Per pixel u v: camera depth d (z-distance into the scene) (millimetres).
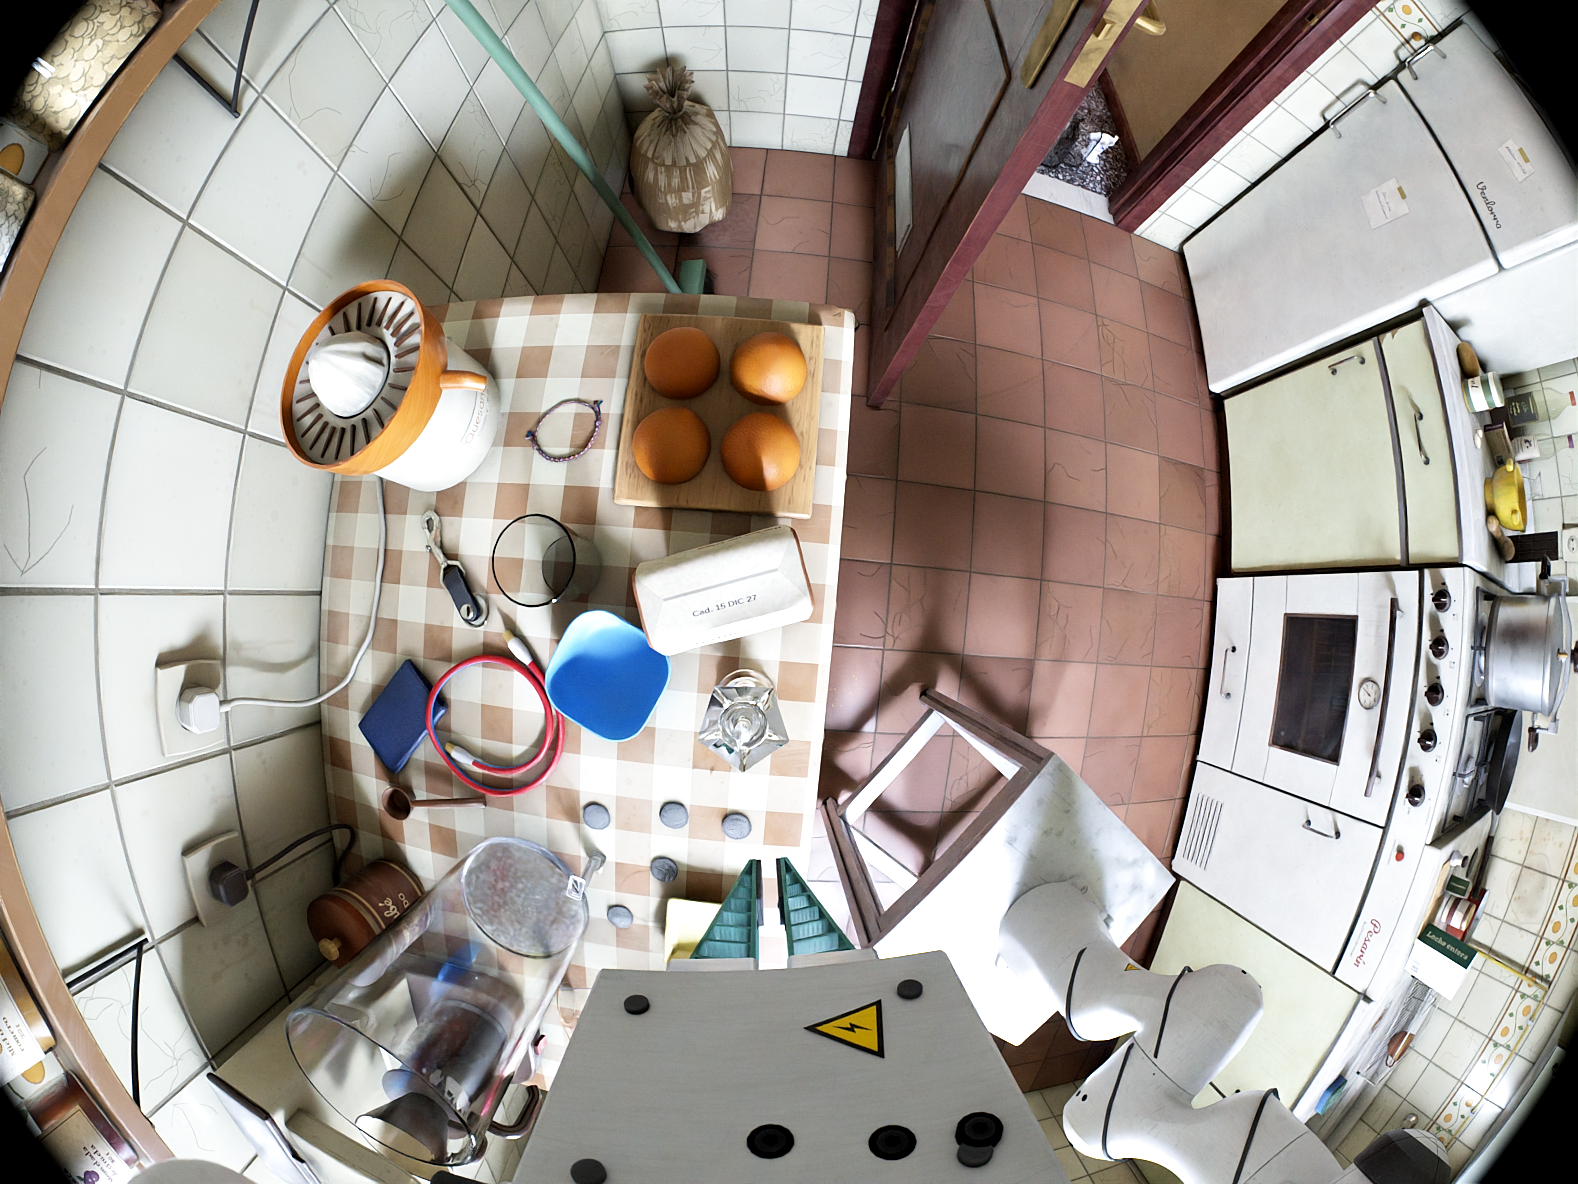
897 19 724
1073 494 1268
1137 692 1277
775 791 488
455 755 468
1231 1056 272
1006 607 1263
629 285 1232
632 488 469
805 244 1245
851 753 1253
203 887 258
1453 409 416
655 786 485
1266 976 744
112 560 197
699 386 458
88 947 106
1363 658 698
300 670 444
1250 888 897
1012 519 1263
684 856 486
